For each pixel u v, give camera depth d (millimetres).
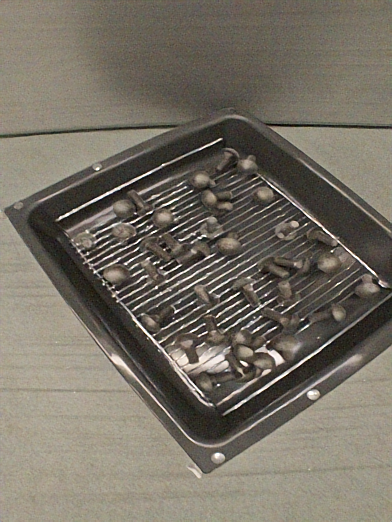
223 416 342
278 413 313
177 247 431
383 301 389
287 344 373
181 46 390
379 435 367
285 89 467
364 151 539
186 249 439
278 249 445
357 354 335
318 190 446
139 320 426
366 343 340
